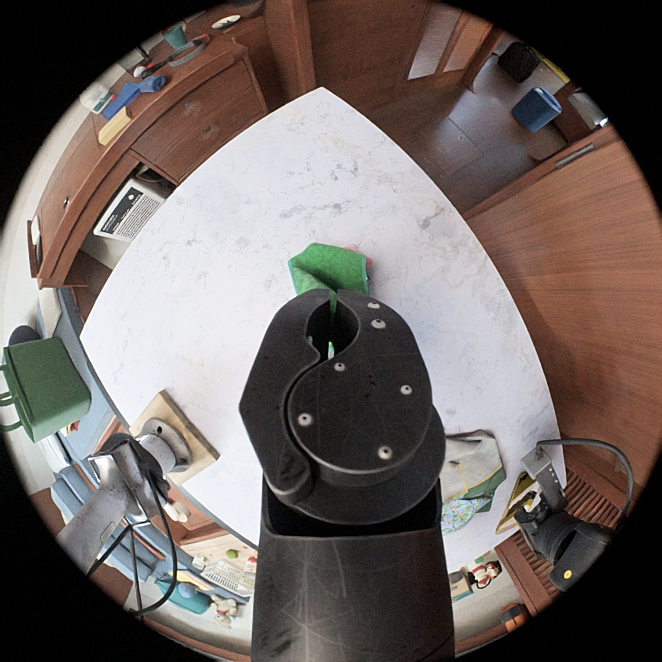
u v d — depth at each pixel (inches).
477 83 35.91
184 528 34.93
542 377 11.80
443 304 11.27
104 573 19.73
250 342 11.56
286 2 6.15
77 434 22.40
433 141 40.40
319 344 5.21
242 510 13.14
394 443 2.22
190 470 12.00
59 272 17.50
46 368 15.07
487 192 41.81
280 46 14.75
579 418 14.81
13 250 11.17
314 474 2.37
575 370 13.54
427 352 11.58
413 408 2.58
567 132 32.52
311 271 10.71
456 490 11.95
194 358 11.69
